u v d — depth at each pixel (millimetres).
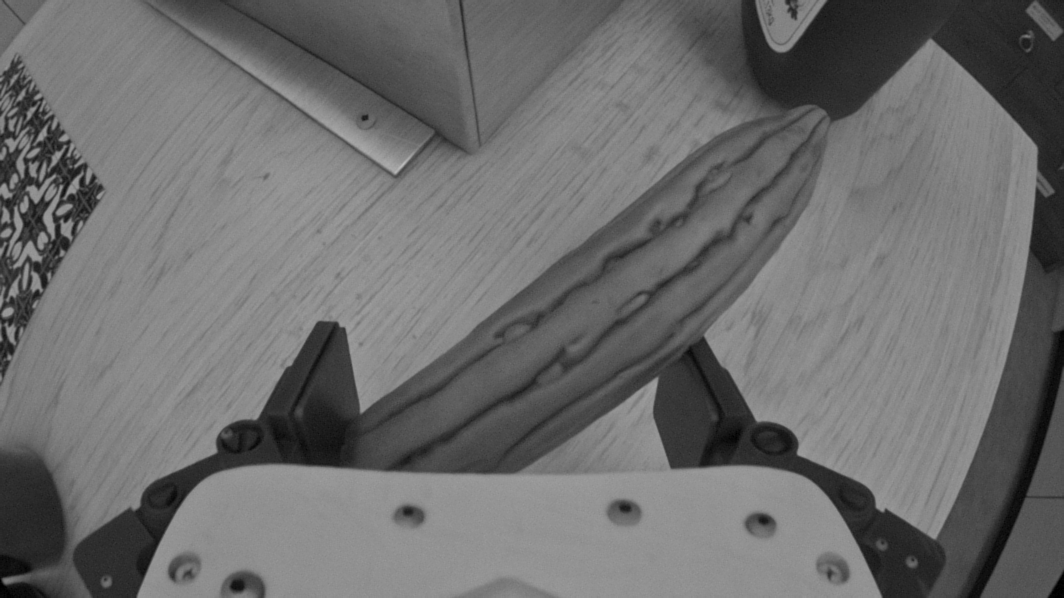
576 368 112
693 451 111
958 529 955
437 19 144
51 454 182
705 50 244
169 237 214
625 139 228
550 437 116
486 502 65
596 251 116
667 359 118
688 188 116
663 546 58
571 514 63
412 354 202
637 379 116
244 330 203
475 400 113
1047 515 743
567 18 209
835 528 59
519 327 115
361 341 203
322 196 219
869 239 219
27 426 184
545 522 62
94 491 179
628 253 116
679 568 55
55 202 218
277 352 201
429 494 66
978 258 218
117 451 186
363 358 202
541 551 58
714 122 232
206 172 223
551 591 52
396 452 116
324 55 228
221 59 242
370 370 200
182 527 55
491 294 209
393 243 214
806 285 212
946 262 217
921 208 224
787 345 205
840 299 210
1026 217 227
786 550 56
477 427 113
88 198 219
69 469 181
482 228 216
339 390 125
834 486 89
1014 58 798
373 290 209
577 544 59
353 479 67
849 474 190
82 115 235
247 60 236
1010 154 239
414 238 215
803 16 178
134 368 197
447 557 56
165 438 189
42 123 234
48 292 205
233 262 211
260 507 60
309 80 232
